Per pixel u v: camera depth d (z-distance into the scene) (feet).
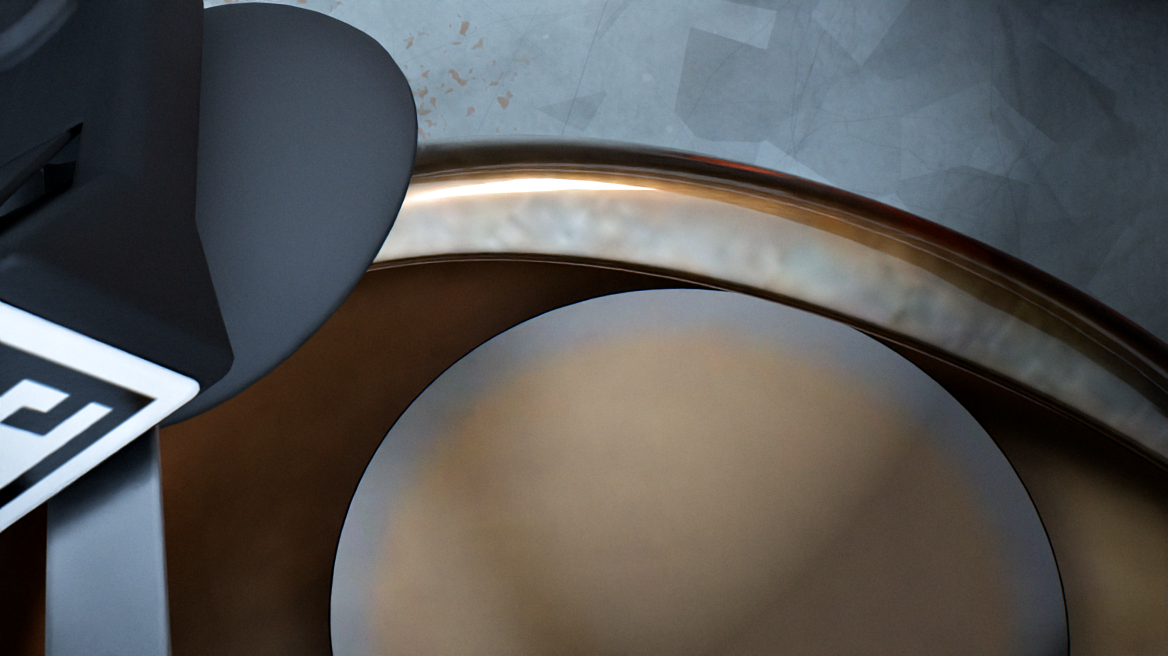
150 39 0.246
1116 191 0.793
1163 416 0.321
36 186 0.296
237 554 0.394
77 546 0.217
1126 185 0.792
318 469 0.404
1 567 0.315
